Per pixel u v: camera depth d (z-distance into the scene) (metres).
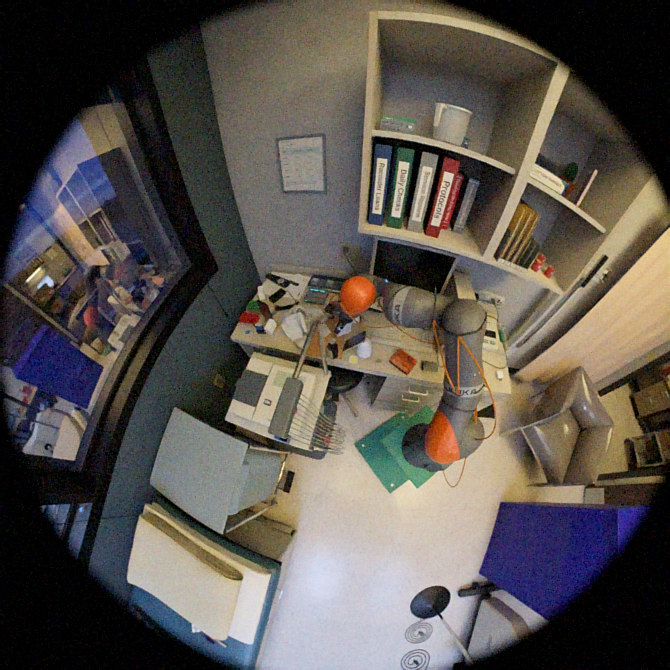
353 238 1.060
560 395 0.950
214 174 0.701
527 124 0.221
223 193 0.825
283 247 1.201
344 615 0.595
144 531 0.308
